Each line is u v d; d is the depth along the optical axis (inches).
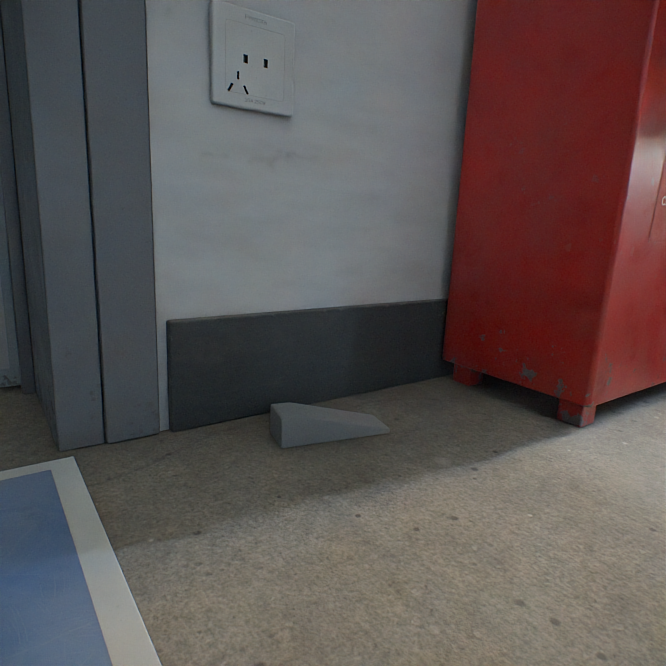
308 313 22.46
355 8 21.15
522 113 22.61
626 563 13.44
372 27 21.82
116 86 16.38
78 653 9.78
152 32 16.94
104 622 10.62
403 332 26.18
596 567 13.23
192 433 20.00
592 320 20.91
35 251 17.78
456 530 14.53
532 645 10.67
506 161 23.50
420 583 12.33
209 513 14.77
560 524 15.07
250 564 12.71
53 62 15.41
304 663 9.98
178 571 12.34
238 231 20.22
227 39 18.06
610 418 23.74
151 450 18.43
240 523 14.36
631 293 21.49
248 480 16.69
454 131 25.92
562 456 19.55
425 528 14.55
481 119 24.41
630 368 22.99
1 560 12.21
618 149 19.46
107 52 16.04
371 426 20.43
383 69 22.60
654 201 20.94
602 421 23.32
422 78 23.99
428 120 24.75
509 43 22.81
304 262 22.33
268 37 18.91
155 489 15.89
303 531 14.14
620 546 14.16
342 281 23.77
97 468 16.99
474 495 16.44
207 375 20.25
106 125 16.45
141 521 14.24
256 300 21.35
